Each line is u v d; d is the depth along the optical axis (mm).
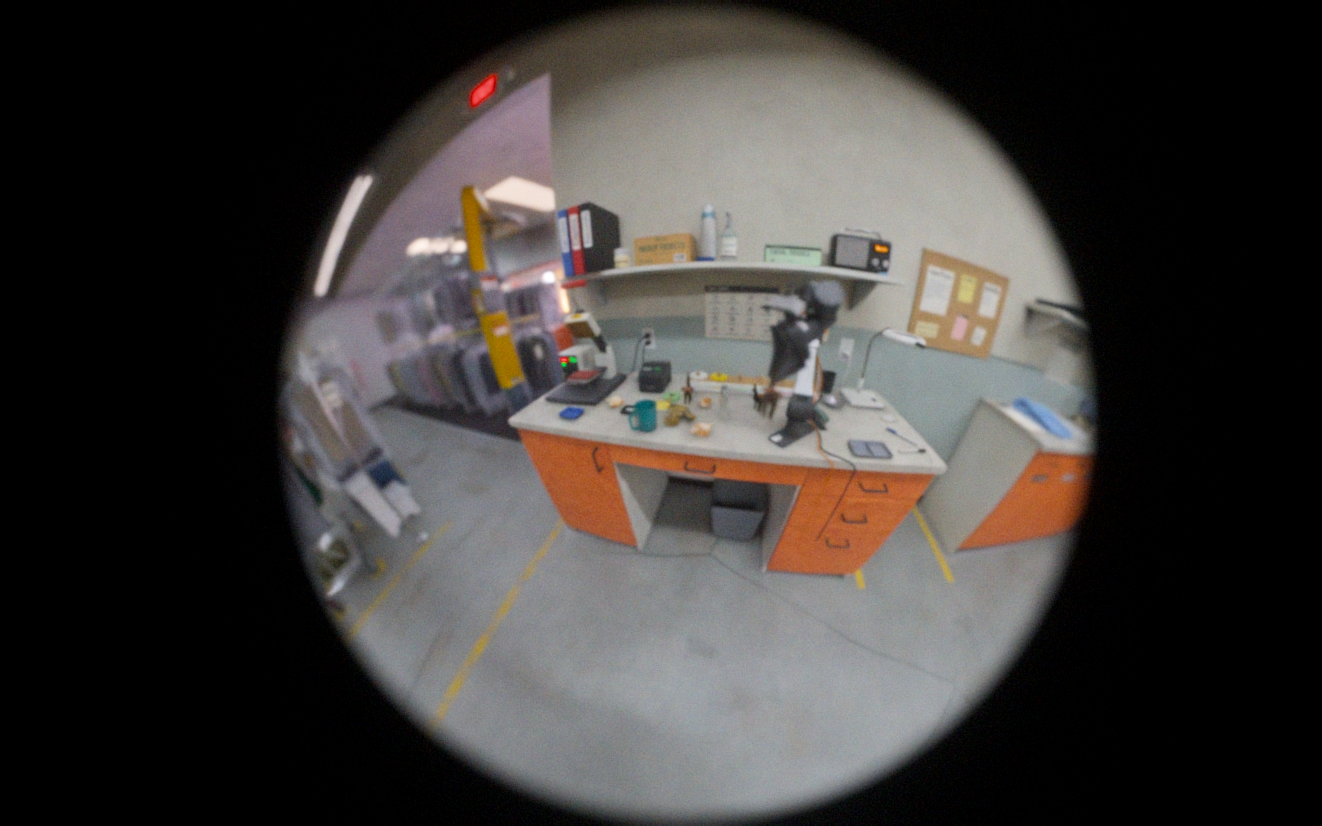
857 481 692
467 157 1003
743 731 516
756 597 1030
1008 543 845
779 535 943
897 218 680
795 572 1123
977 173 408
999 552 829
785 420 858
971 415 970
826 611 909
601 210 814
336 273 1672
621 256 896
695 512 1545
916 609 781
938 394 992
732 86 548
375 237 1296
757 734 498
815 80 451
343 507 1141
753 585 1089
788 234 860
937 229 633
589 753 423
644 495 1293
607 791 299
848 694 558
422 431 2491
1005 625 470
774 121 609
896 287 830
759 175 755
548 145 1241
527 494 1656
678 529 1431
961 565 881
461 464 1927
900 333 688
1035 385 715
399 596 756
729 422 860
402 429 2545
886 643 695
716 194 837
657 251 842
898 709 428
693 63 502
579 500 1128
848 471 681
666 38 425
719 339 1182
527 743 400
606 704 607
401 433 2441
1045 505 582
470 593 929
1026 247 446
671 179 834
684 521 1484
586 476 1000
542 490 1703
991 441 811
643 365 1105
